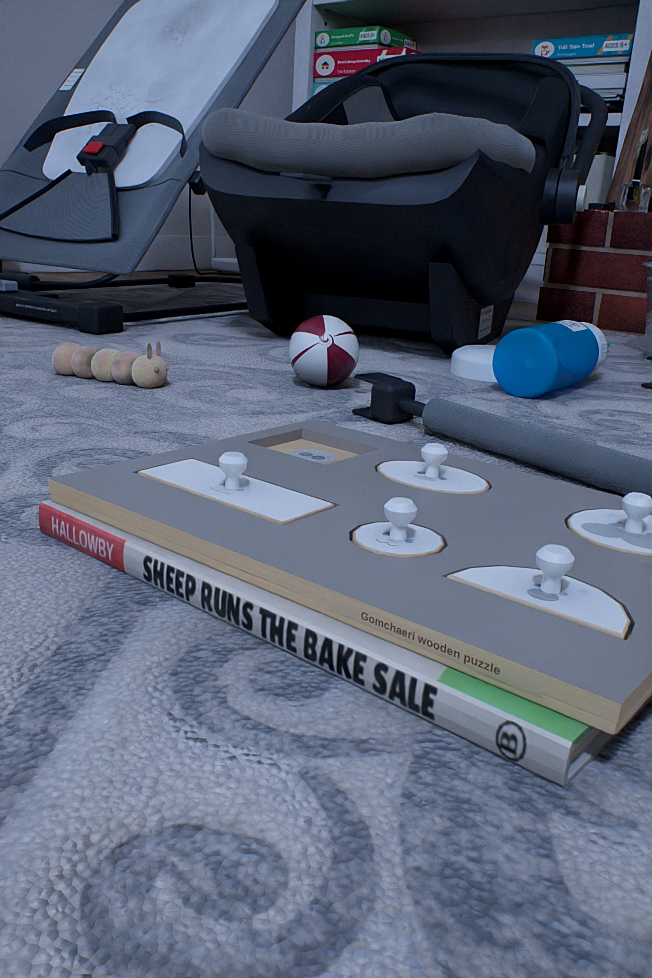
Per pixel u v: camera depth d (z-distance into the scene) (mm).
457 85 1410
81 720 290
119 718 292
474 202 891
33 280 1182
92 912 213
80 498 425
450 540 390
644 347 1284
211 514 403
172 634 350
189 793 257
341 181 905
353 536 387
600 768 282
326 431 567
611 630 312
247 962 202
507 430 622
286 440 560
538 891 229
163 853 233
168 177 1197
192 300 1513
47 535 443
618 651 298
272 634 343
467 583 346
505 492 464
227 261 2210
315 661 330
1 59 1757
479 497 453
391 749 285
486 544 388
